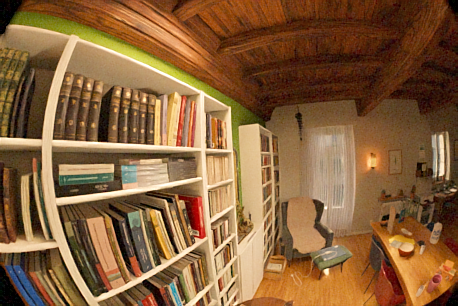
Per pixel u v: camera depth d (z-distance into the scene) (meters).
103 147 0.410
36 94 0.233
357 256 1.874
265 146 2.438
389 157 2.363
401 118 2.195
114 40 0.585
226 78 1.618
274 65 1.691
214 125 1.123
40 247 0.120
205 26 1.032
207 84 1.512
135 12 0.554
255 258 1.632
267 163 2.524
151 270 0.508
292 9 0.855
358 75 1.734
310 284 1.615
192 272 0.759
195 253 0.878
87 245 0.294
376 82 1.494
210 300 0.857
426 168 1.703
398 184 2.224
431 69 0.663
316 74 1.904
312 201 2.862
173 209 0.710
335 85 1.958
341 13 0.756
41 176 0.198
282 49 1.437
